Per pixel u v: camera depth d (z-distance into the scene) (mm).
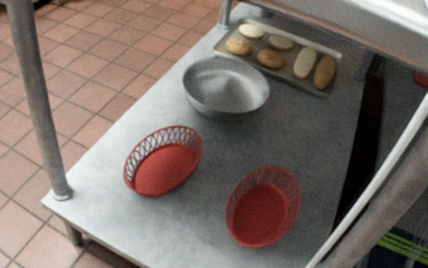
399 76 1413
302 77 1219
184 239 784
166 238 782
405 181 347
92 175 885
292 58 1339
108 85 1529
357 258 456
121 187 869
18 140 1269
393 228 860
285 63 1309
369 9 203
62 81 1527
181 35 1864
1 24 1858
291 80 1195
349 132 1076
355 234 440
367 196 264
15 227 1021
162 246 768
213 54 1306
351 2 207
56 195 816
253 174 869
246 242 787
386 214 383
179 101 1107
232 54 1315
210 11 2095
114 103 1451
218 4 2176
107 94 1487
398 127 1165
